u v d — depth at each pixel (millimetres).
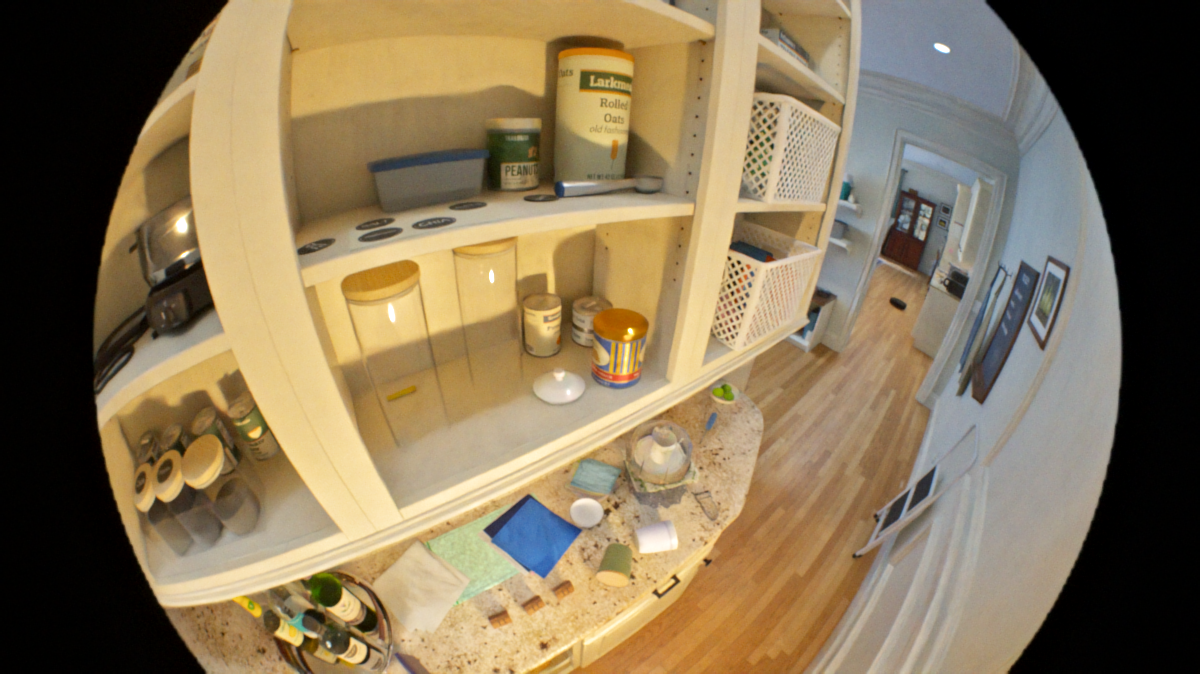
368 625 604
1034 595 175
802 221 967
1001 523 541
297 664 421
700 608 1504
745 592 1567
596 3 309
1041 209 871
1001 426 911
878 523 1719
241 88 121
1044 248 823
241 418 374
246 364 225
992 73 763
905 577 1040
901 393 3083
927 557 937
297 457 294
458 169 541
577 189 491
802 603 1475
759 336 857
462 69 449
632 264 731
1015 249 1452
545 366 720
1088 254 306
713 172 496
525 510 976
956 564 681
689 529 964
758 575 1647
